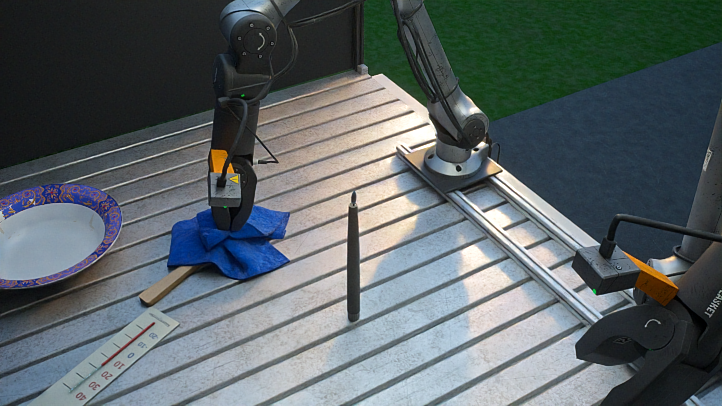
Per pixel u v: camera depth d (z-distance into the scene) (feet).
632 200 9.153
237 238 3.764
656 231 8.683
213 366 3.267
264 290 3.644
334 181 4.365
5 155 4.431
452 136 4.216
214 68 3.367
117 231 3.690
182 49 4.661
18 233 3.889
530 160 9.832
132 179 4.371
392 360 3.299
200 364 3.276
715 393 3.165
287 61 5.138
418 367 3.278
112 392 3.154
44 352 3.326
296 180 4.371
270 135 4.757
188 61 4.731
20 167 4.462
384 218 4.094
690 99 11.132
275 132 4.786
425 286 3.672
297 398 3.134
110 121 4.674
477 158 4.310
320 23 5.108
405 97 5.171
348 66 5.453
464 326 3.462
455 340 3.394
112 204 3.867
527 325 3.469
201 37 4.685
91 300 3.584
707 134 10.361
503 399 3.135
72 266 3.505
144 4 4.368
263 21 3.169
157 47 4.564
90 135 4.654
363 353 3.330
